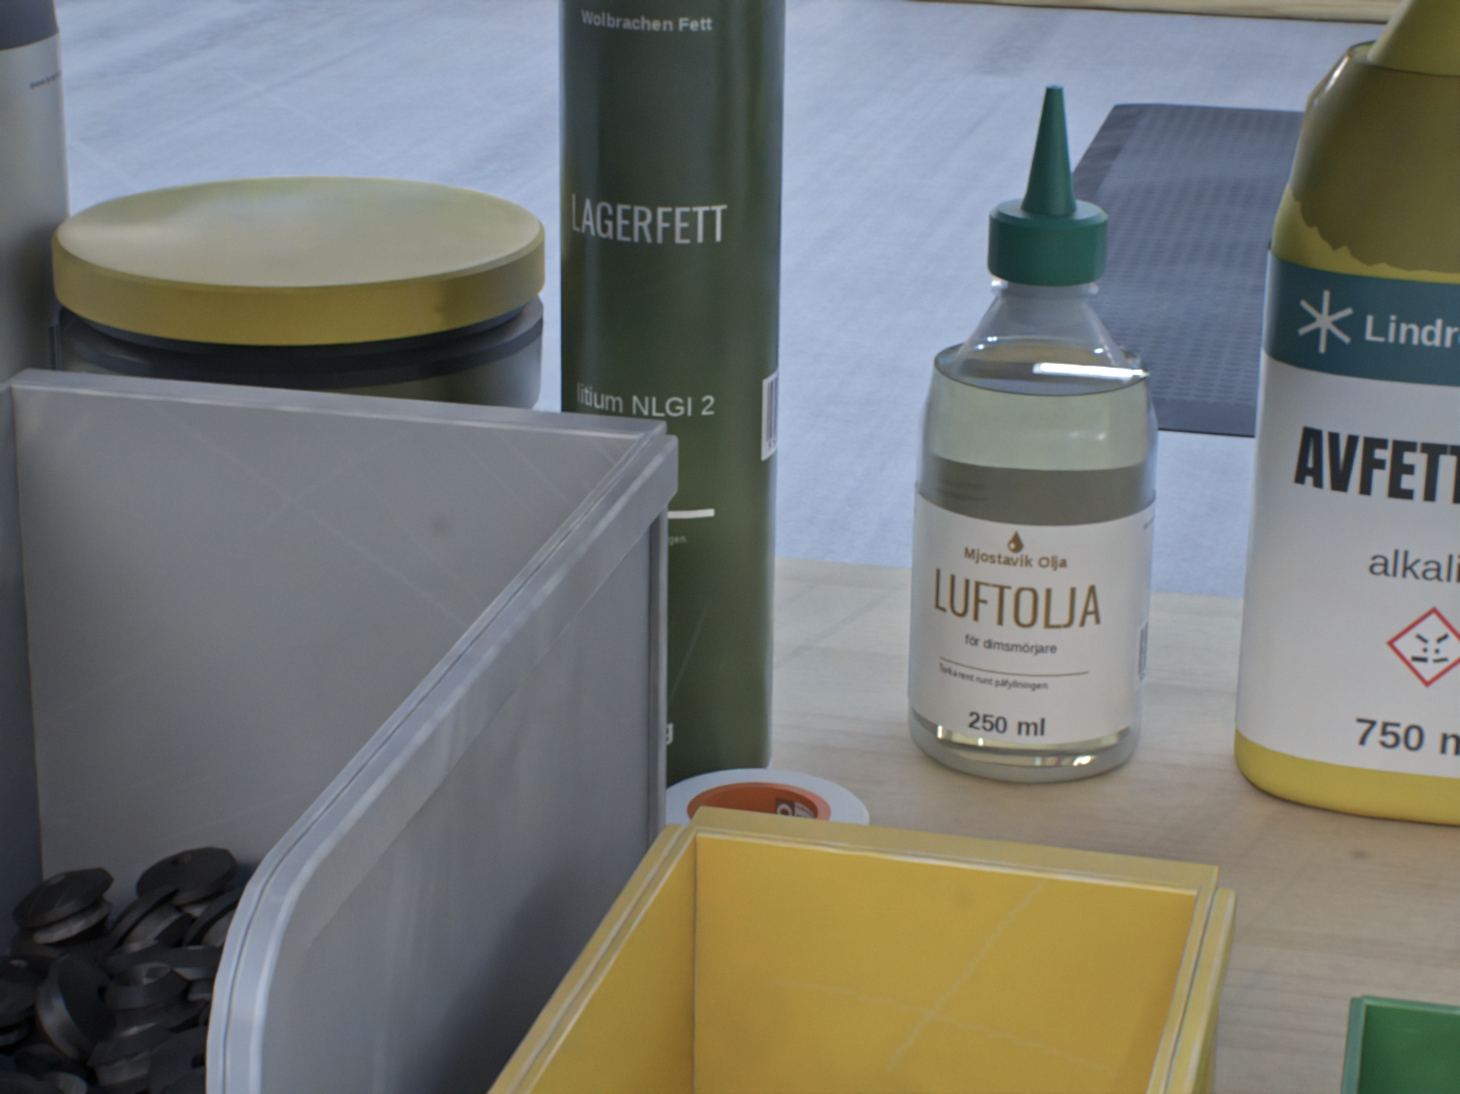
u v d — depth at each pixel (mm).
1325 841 753
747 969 577
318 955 450
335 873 439
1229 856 744
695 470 736
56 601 662
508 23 2958
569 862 584
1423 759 754
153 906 629
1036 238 750
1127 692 783
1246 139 2446
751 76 712
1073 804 772
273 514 643
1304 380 737
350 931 463
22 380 650
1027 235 750
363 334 747
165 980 594
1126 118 2533
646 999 546
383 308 747
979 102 2623
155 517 650
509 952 549
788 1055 581
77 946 633
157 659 660
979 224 2203
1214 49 2875
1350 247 721
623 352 728
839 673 853
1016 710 773
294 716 657
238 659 656
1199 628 890
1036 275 752
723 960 578
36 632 665
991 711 775
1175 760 799
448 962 514
